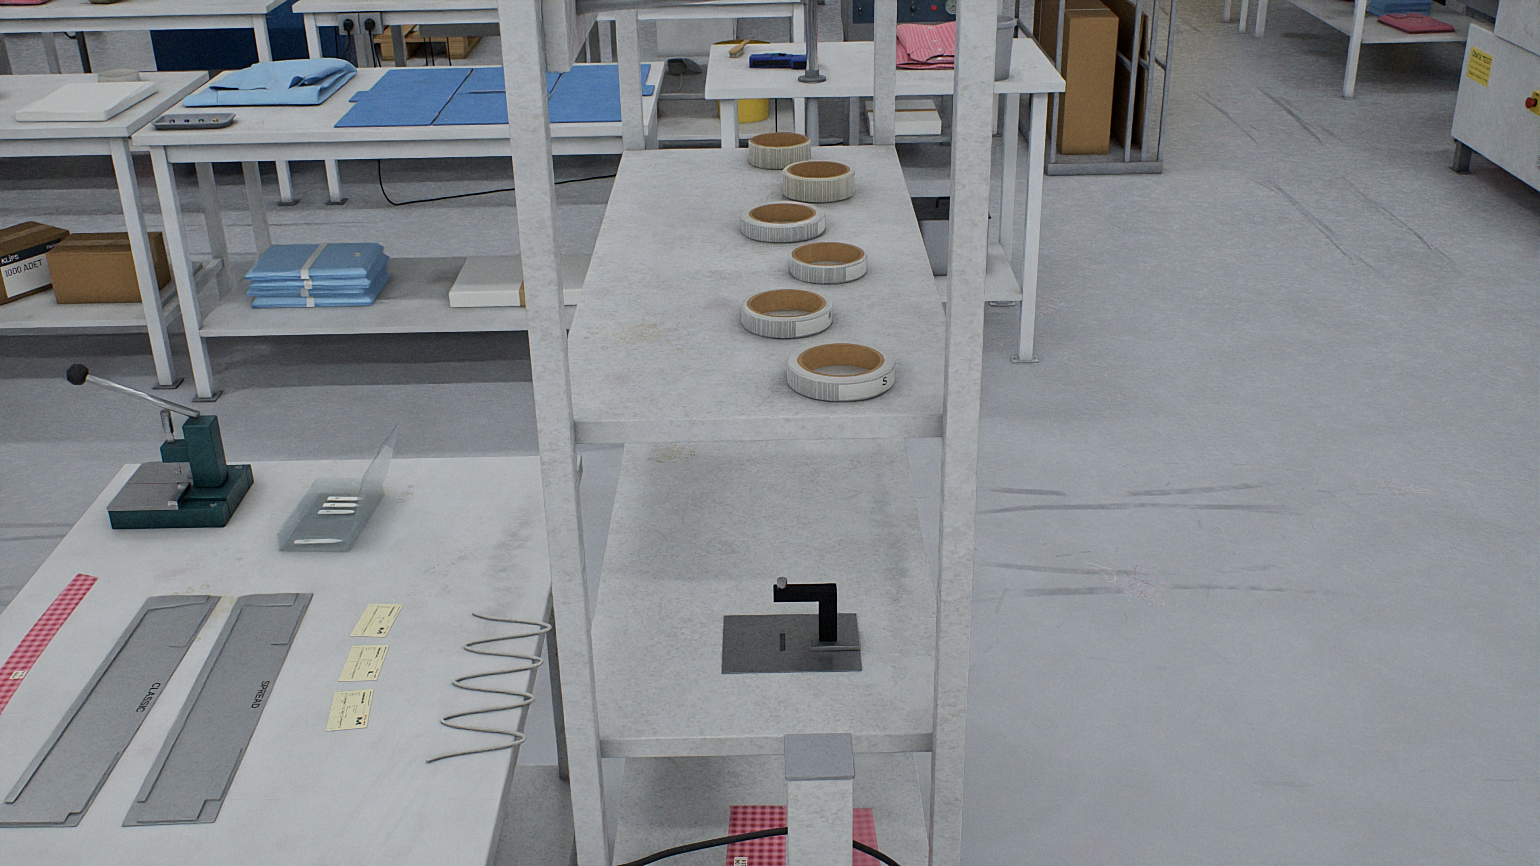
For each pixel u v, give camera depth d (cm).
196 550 210.6
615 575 186.9
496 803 161.0
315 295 458.6
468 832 157.0
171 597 198.7
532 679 183.8
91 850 155.7
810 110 430.7
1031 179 442.0
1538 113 552.9
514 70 125.2
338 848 155.2
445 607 196.1
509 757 168.1
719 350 156.6
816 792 140.6
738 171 215.4
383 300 463.3
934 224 465.4
